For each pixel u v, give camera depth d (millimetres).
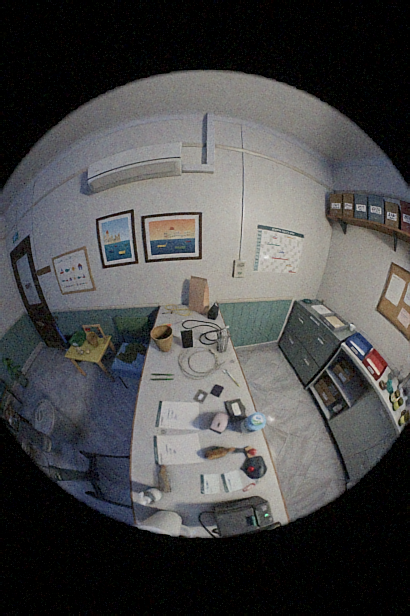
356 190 518
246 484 193
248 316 1674
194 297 1269
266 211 1064
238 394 617
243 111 324
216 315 1218
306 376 1317
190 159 750
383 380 325
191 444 386
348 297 1097
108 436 752
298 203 1012
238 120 465
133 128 413
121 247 1070
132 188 815
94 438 656
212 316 1197
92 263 1084
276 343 2054
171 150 569
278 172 834
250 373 1652
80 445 484
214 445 384
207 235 1147
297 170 787
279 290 1544
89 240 961
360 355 637
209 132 553
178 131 546
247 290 1488
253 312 1650
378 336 629
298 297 1645
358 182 426
